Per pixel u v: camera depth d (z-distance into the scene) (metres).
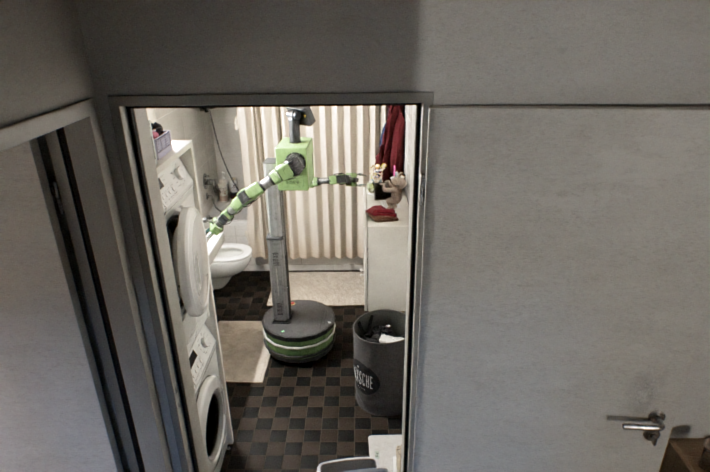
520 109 1.412
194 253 2.118
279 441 3.096
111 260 1.633
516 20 1.416
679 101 1.499
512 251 1.581
